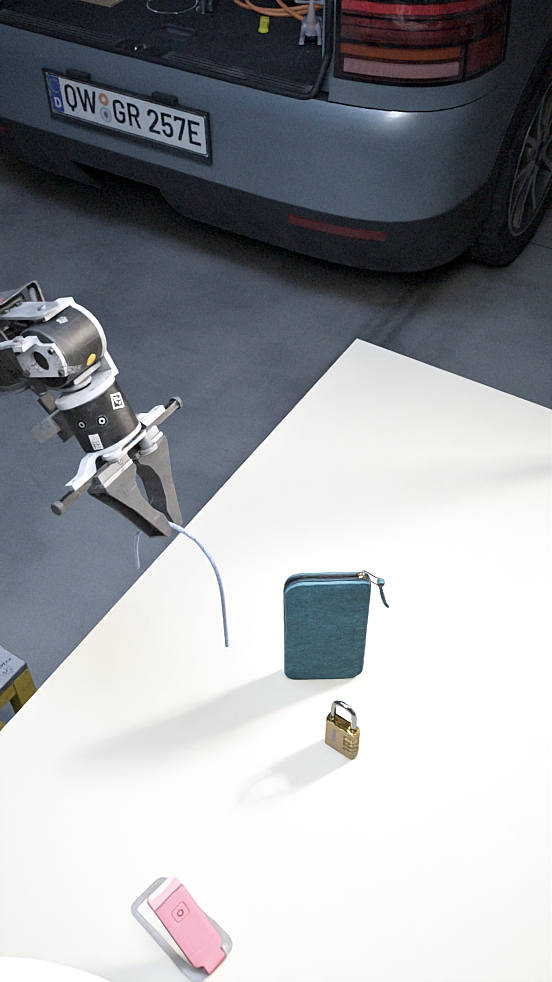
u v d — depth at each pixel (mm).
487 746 1086
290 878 987
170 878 913
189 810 1039
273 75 2354
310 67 2384
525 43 2285
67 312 803
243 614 1217
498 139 2421
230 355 2744
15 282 3008
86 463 821
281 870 993
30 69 2577
